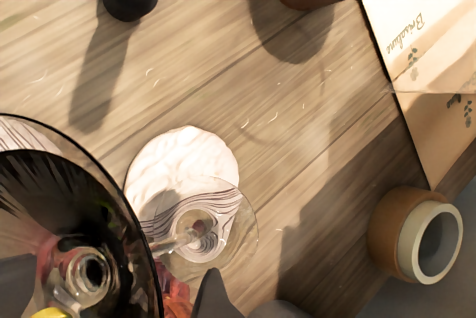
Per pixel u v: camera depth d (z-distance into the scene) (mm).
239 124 322
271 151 344
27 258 101
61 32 242
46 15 237
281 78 337
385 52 394
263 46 322
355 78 384
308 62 350
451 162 500
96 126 263
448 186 507
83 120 258
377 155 421
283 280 379
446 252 437
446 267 427
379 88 405
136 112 276
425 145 461
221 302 71
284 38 331
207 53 296
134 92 272
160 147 277
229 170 308
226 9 299
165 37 277
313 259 396
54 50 242
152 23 271
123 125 272
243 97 320
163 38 277
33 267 104
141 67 272
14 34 230
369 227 431
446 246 440
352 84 383
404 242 396
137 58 270
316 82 358
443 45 450
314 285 403
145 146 277
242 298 355
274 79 333
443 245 443
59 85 247
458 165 511
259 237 354
